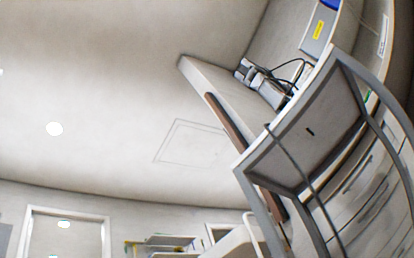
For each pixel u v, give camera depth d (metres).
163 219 2.958
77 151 2.581
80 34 1.765
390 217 0.191
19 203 2.725
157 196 3.085
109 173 2.798
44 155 2.640
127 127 2.345
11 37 1.785
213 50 1.769
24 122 2.348
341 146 0.427
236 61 1.807
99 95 2.122
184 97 2.089
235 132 1.022
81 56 1.886
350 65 0.238
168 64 1.890
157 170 2.744
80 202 2.934
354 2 0.493
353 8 0.521
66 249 4.303
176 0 1.538
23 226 2.481
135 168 2.730
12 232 2.410
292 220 0.629
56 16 1.674
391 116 0.245
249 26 1.586
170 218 2.990
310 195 0.578
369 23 0.462
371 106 0.337
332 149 0.455
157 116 2.244
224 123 1.107
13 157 2.682
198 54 1.807
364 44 0.561
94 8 1.626
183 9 1.577
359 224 0.339
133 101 2.148
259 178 0.504
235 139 1.004
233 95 1.308
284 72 1.292
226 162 2.633
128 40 1.779
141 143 2.476
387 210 0.218
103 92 2.101
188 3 1.542
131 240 2.630
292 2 1.142
